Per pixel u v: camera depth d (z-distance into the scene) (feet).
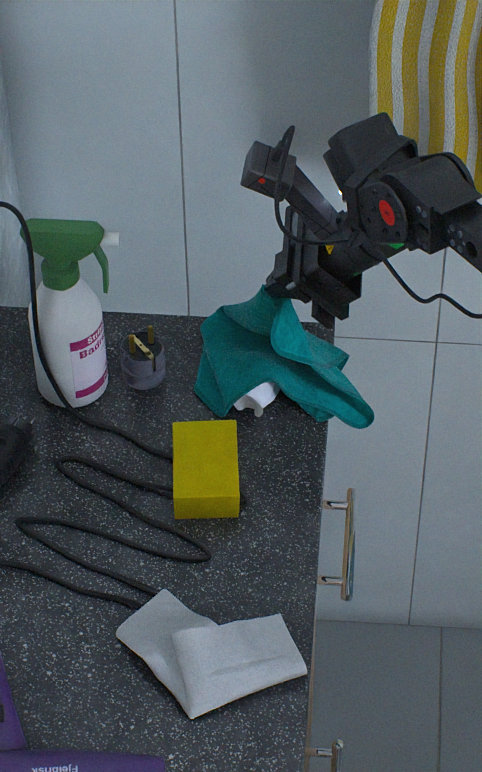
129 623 5.547
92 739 5.309
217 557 5.742
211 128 6.699
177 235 7.108
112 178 6.920
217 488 5.781
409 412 7.740
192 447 5.894
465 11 5.867
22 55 6.524
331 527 8.359
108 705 5.386
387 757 8.383
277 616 5.529
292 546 5.766
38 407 6.167
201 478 5.808
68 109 6.691
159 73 6.533
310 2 6.249
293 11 6.283
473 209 5.175
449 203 5.145
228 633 5.464
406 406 7.714
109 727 5.336
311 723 8.130
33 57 6.527
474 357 7.461
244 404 6.112
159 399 6.183
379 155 5.444
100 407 6.163
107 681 5.442
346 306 5.726
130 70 6.534
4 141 6.691
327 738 8.456
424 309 7.285
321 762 8.372
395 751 8.404
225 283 7.276
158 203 6.994
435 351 7.456
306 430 6.082
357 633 8.844
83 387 6.077
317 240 5.644
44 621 5.589
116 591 5.660
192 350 6.330
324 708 8.565
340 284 5.638
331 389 6.181
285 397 6.180
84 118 6.716
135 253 7.198
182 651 5.390
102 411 6.151
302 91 6.537
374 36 5.928
